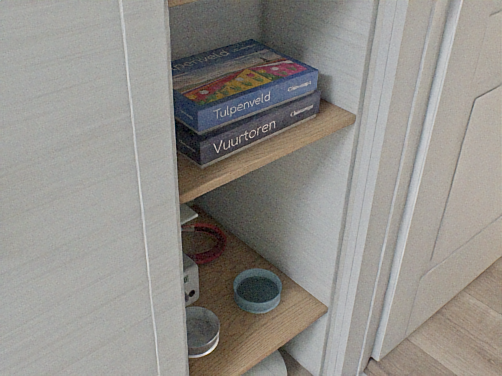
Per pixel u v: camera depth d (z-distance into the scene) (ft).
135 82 2.414
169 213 2.913
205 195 5.771
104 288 2.863
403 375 5.473
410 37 3.440
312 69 3.562
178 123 3.281
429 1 3.404
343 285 4.668
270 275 5.020
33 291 2.568
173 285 3.196
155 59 2.431
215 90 3.287
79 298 2.778
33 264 2.501
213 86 3.330
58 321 2.752
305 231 4.712
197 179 3.143
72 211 2.515
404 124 3.875
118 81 2.375
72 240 2.588
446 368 5.551
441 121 4.131
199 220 5.780
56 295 2.670
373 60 3.621
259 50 3.799
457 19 3.646
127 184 2.659
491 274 6.646
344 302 4.740
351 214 4.305
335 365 5.185
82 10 2.130
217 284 5.045
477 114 4.525
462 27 3.720
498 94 4.630
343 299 4.736
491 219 6.034
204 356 4.407
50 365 2.849
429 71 3.781
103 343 3.043
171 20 3.638
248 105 3.305
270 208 4.977
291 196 4.684
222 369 4.312
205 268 5.209
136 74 2.400
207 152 3.184
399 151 4.001
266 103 3.395
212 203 5.722
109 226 2.700
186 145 3.235
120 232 2.765
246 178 5.092
